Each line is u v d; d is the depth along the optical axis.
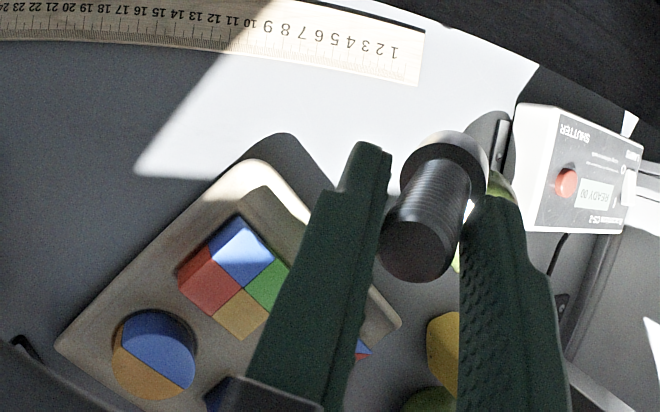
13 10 0.140
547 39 1.237
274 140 0.215
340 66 0.209
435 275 0.083
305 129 0.219
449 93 0.244
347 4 0.204
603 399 0.266
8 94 0.155
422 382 0.325
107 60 0.171
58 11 0.149
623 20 1.376
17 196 0.172
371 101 0.228
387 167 0.090
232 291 0.194
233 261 0.191
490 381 0.062
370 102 0.227
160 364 0.187
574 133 0.238
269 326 0.052
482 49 0.243
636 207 0.325
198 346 0.218
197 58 0.187
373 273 0.266
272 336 0.051
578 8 1.253
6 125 0.160
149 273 0.199
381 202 0.079
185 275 0.190
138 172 0.194
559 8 1.218
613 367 0.327
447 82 0.241
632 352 0.309
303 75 0.209
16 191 0.171
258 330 0.234
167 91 0.187
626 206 0.296
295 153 0.221
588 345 0.365
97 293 0.204
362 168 0.086
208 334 0.221
